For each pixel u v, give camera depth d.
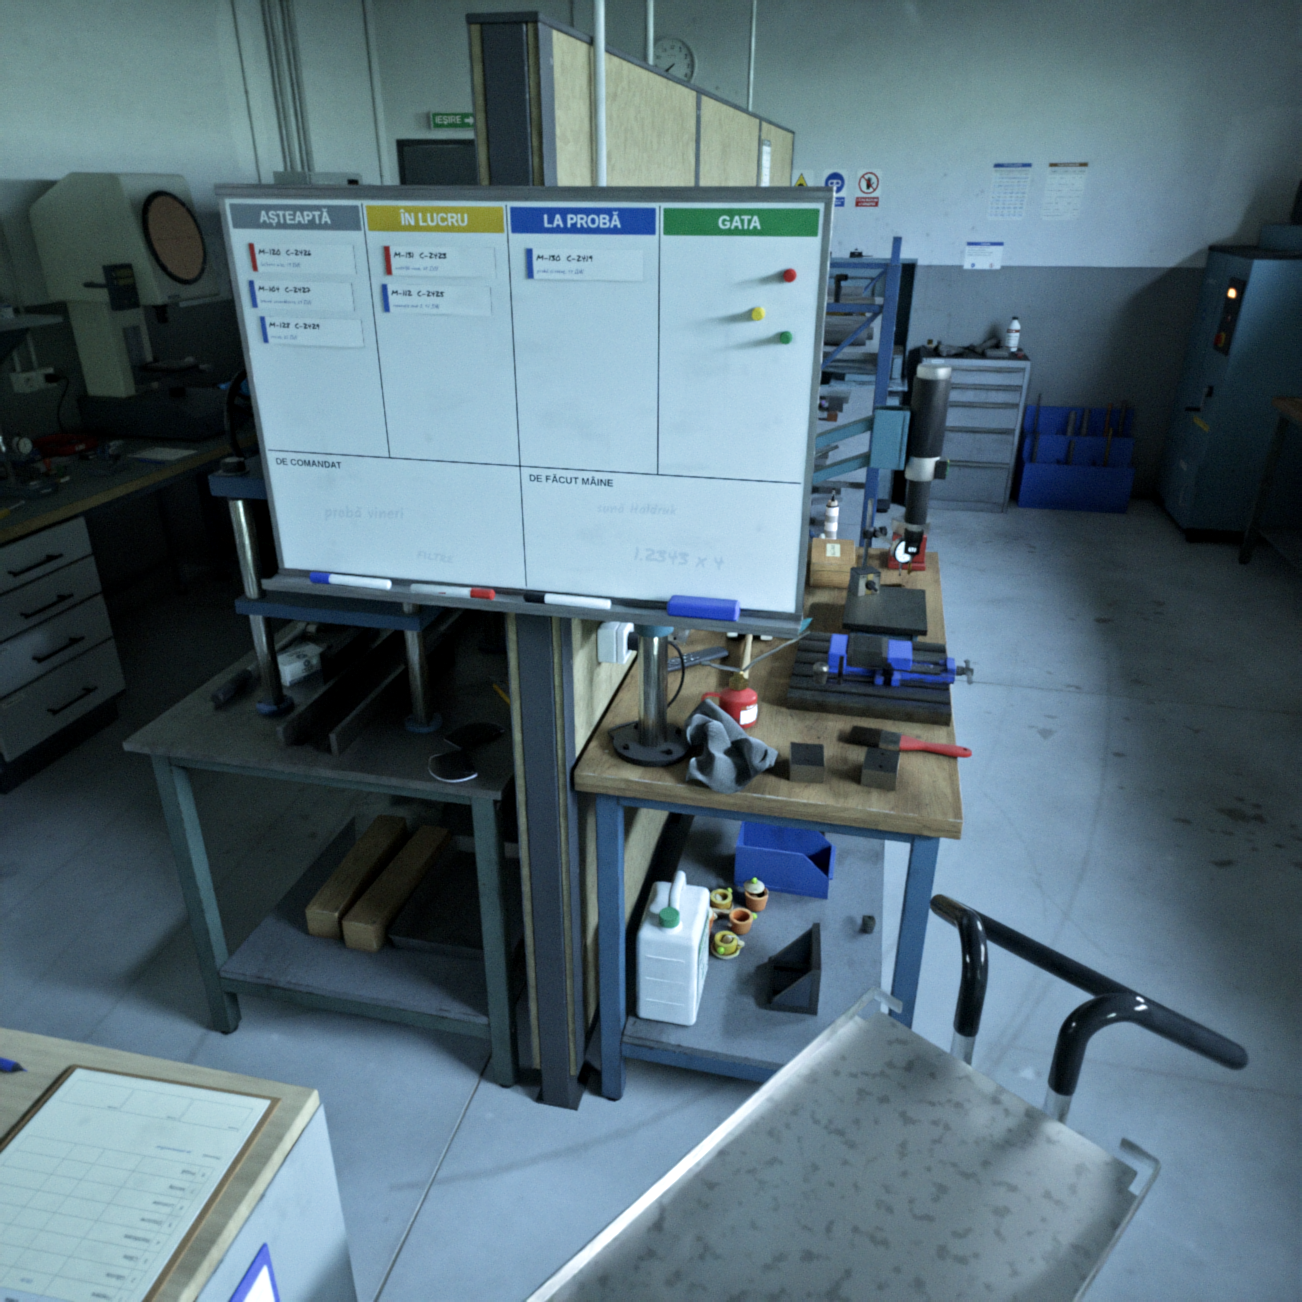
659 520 1.550
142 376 4.200
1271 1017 2.435
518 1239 1.919
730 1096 2.216
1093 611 4.731
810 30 5.781
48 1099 0.989
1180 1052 2.335
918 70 5.742
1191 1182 2.035
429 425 1.572
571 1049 2.110
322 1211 1.034
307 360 1.574
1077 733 3.681
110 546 4.527
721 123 2.691
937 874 2.927
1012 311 6.138
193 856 2.160
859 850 2.697
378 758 1.963
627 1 5.929
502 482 1.584
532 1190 2.011
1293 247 5.206
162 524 4.764
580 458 1.538
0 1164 0.923
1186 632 4.510
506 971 2.093
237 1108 0.976
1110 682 4.058
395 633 2.409
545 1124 2.150
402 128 6.509
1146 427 6.237
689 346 1.432
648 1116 2.168
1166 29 5.419
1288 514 5.441
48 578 3.313
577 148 1.539
